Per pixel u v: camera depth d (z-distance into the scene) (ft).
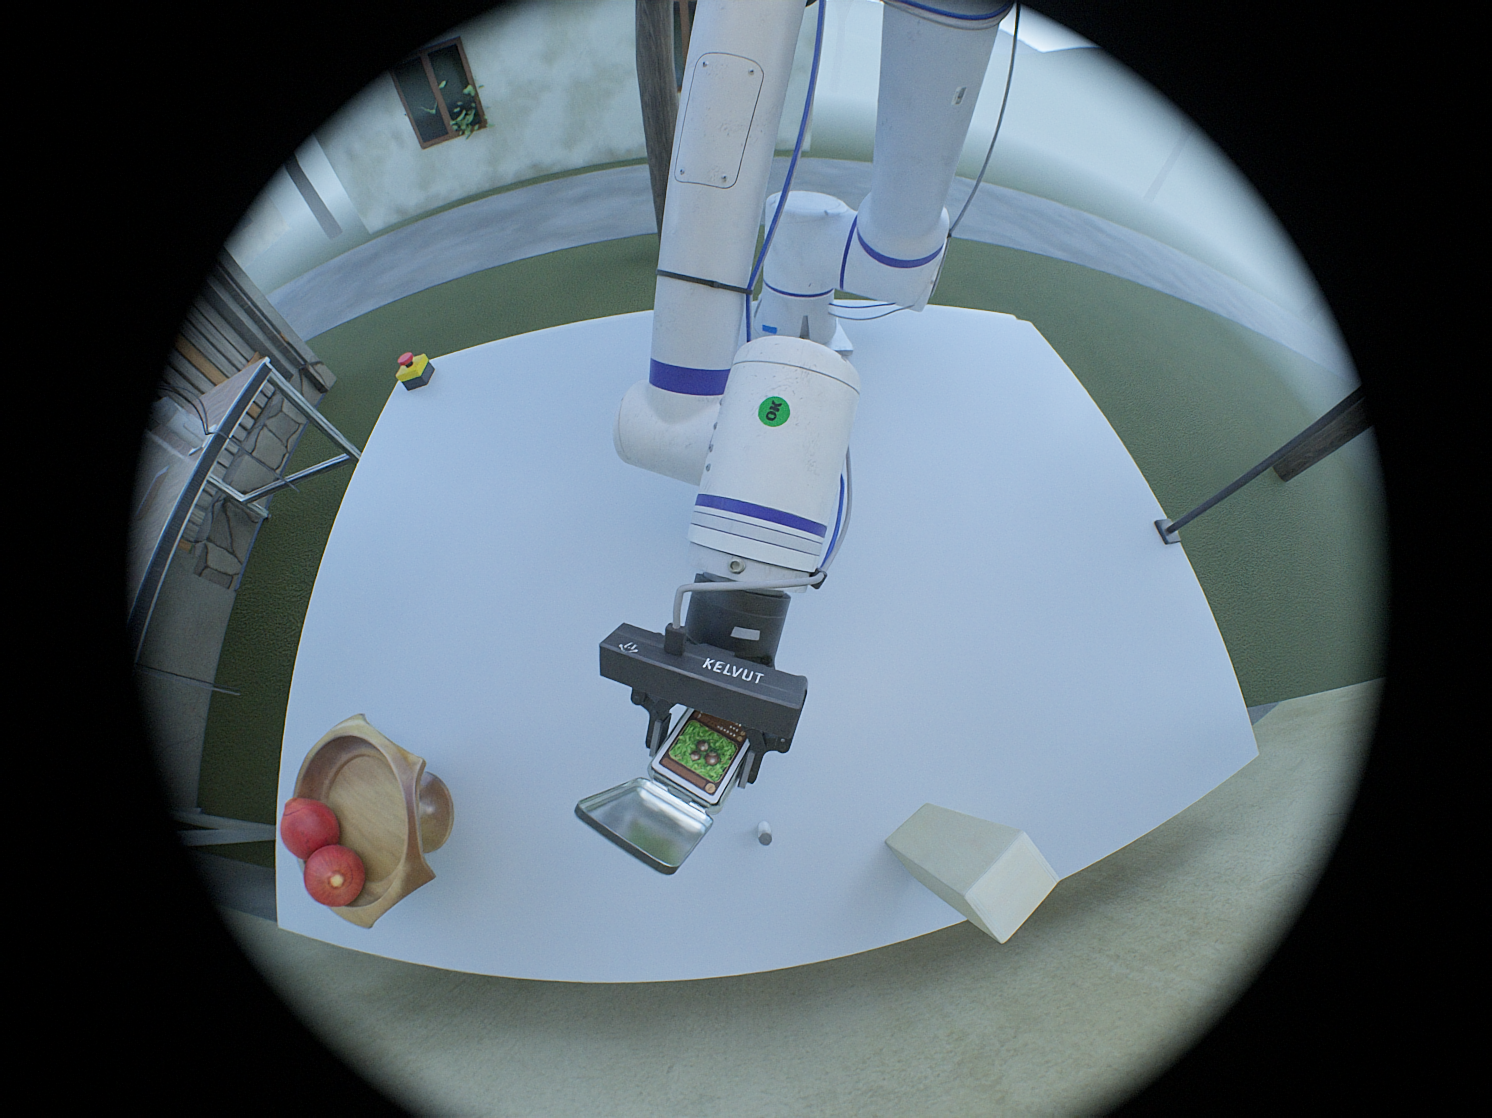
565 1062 1.071
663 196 7.109
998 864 0.840
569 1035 1.267
